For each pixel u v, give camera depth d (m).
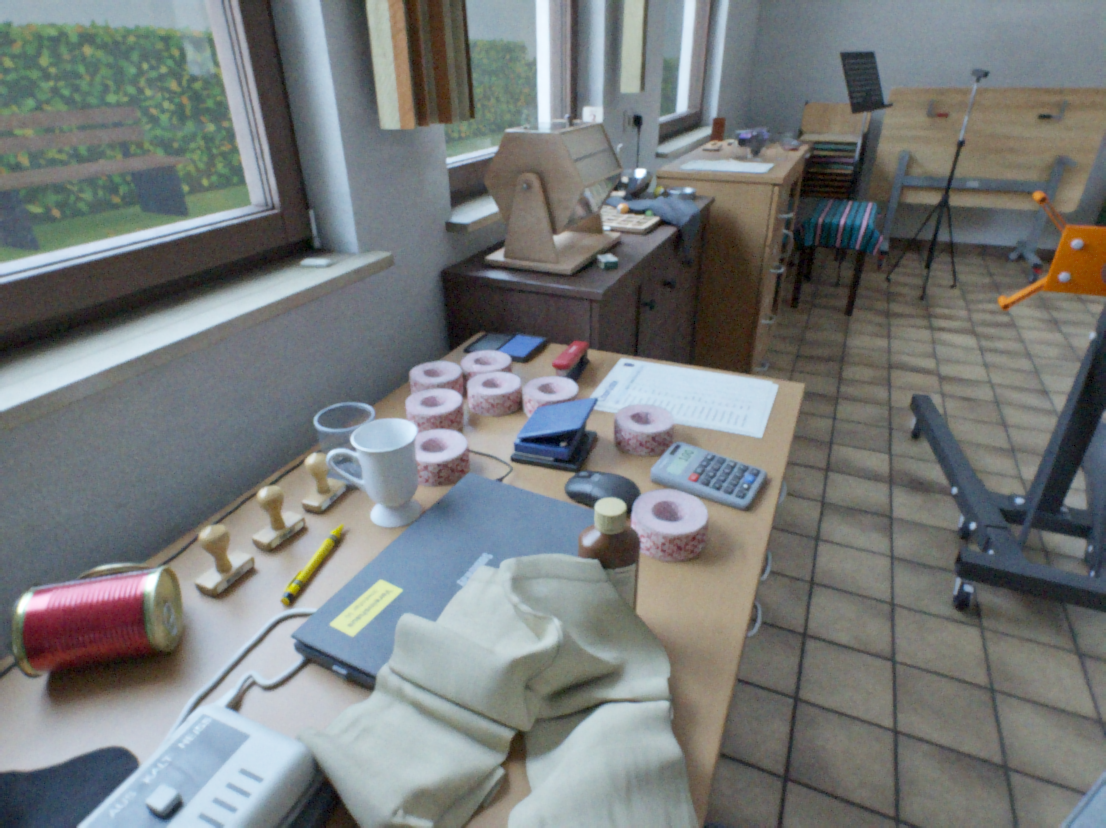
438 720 0.597
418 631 0.607
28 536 0.819
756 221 2.316
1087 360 1.658
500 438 1.067
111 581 0.660
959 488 1.982
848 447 2.448
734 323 2.511
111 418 0.886
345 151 1.189
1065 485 1.801
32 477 0.810
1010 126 4.103
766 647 1.626
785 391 1.209
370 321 1.342
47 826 0.532
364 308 1.318
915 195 4.461
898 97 4.260
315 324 1.201
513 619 0.682
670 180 2.371
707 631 0.708
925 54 4.350
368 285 1.316
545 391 1.160
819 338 3.386
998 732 1.426
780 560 1.904
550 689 0.607
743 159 2.581
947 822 1.259
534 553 0.775
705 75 3.886
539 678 0.602
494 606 0.697
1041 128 4.049
